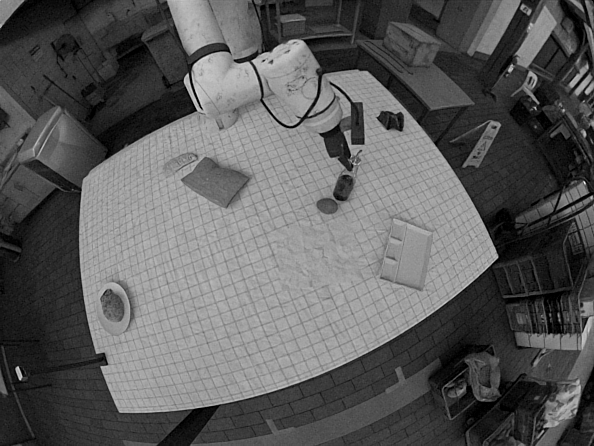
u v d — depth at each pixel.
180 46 0.317
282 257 0.725
